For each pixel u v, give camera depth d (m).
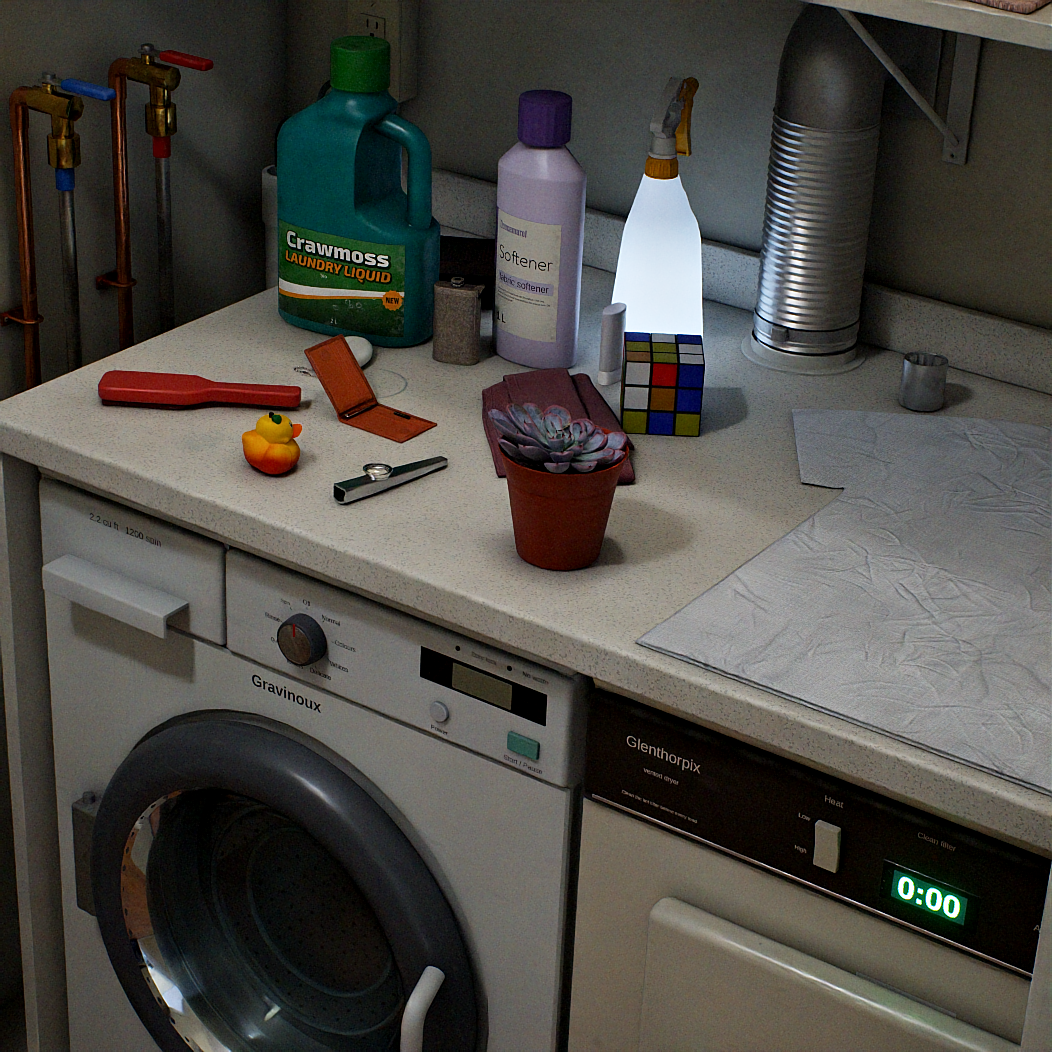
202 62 2.386
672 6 2.407
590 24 2.472
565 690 1.909
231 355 2.300
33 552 2.251
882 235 2.360
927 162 2.304
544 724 1.935
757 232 2.443
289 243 2.332
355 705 2.066
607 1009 2.017
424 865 2.072
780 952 1.851
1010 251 2.286
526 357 2.297
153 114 2.439
